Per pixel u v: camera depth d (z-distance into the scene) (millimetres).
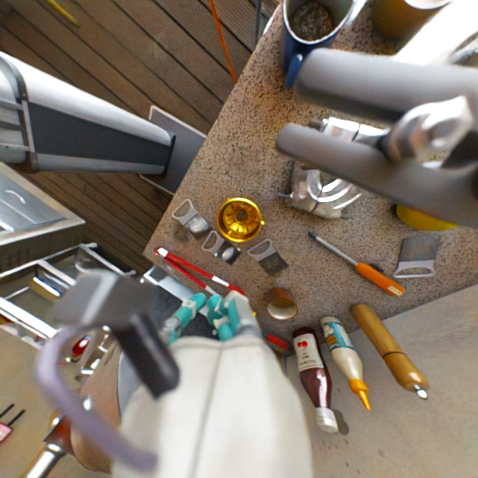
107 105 554
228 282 463
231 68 827
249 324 92
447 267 319
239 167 320
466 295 324
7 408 1031
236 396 57
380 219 307
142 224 1561
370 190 95
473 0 186
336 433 342
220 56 906
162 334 119
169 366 57
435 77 66
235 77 932
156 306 425
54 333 1124
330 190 288
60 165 487
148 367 54
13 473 921
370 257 343
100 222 1670
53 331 1128
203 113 1044
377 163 82
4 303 1079
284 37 192
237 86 265
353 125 236
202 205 374
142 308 57
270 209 344
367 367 372
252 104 271
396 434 282
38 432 1049
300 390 455
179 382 58
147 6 880
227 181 337
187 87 1003
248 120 282
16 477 919
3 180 1462
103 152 585
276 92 258
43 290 1452
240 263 424
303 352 421
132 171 771
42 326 1112
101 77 1079
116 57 1013
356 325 432
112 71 1050
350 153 83
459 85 66
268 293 435
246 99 270
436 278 333
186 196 372
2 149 375
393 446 276
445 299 344
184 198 376
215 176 338
